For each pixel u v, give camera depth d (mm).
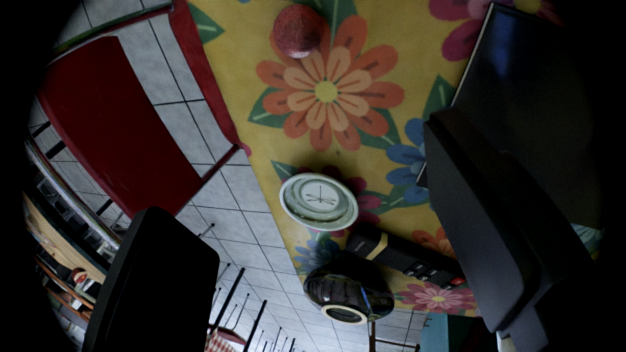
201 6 205
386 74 208
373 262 395
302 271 475
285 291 2489
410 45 188
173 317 60
